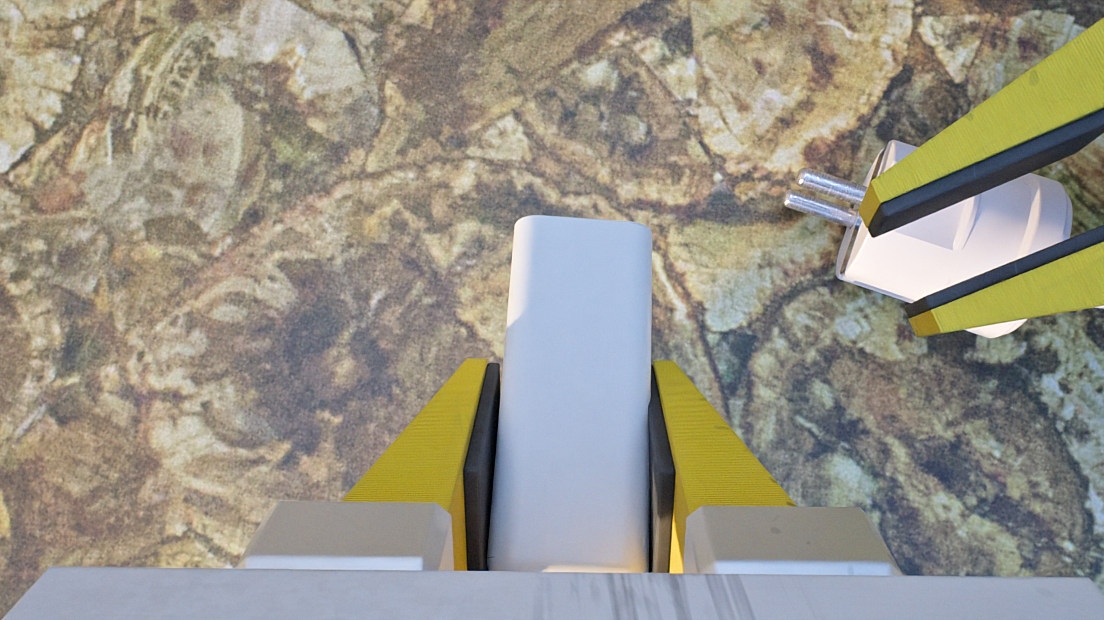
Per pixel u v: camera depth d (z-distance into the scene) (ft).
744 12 0.771
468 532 0.352
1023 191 0.629
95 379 0.746
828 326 0.733
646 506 0.377
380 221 0.756
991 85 0.756
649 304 0.418
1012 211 0.618
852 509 0.283
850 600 0.217
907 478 0.715
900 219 0.401
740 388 0.729
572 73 0.768
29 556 0.728
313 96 0.773
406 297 0.747
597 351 0.399
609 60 0.769
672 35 0.770
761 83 0.762
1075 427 0.716
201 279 0.754
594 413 0.387
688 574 0.226
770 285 0.739
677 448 0.348
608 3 0.776
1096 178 0.742
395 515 0.277
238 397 0.740
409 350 0.741
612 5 0.775
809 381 0.728
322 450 0.732
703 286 0.741
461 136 0.764
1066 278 0.348
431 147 0.763
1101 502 0.708
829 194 0.655
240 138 0.770
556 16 0.776
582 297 0.410
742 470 0.331
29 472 0.737
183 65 0.780
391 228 0.755
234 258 0.756
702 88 0.763
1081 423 0.717
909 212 0.388
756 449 0.722
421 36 0.777
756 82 0.762
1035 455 0.715
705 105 0.761
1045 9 0.763
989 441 0.717
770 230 0.745
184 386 0.743
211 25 0.784
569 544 0.363
